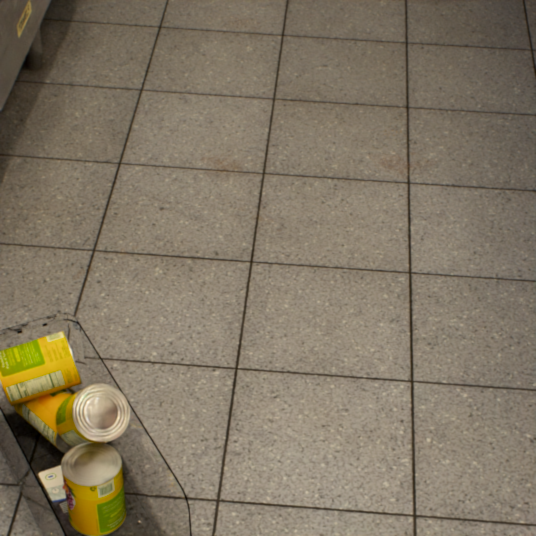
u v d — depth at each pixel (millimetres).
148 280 1848
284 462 1576
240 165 2089
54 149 2106
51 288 1826
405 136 2174
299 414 1643
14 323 1763
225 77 2309
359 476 1562
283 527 1495
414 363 1727
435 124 2207
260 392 1673
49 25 2436
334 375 1703
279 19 2488
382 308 1816
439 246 1935
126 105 2222
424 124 2206
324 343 1753
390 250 1923
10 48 1885
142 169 2070
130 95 2248
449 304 1828
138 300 1812
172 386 1676
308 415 1642
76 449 1439
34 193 2007
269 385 1684
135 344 1738
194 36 2424
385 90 2291
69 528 1478
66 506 1503
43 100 2225
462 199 2033
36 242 1909
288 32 2448
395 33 2459
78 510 1438
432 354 1742
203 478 1551
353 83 2307
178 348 1735
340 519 1508
